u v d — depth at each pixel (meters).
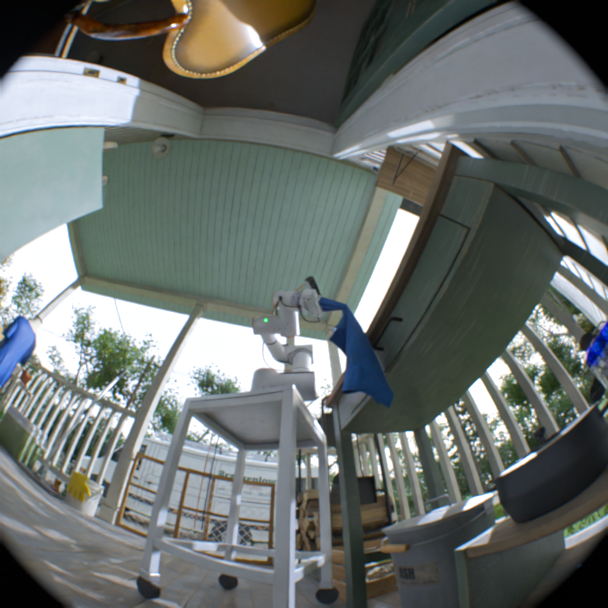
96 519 0.491
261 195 1.940
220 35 0.231
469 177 0.286
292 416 0.489
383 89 0.403
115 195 1.767
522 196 0.196
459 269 0.327
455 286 0.347
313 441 0.761
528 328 0.444
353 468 0.573
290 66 1.135
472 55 0.093
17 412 0.531
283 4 0.177
